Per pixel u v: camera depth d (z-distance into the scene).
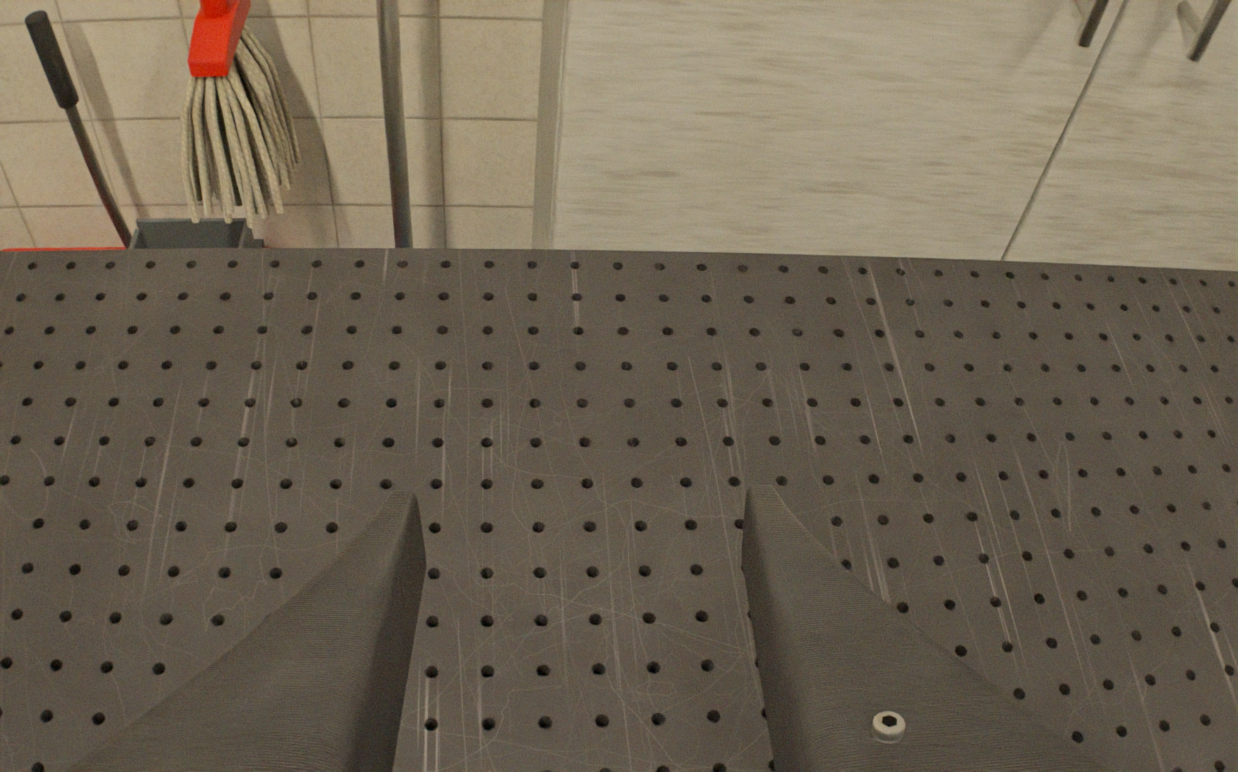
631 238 0.882
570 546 0.521
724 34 0.728
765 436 0.573
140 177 1.336
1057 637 0.516
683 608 0.507
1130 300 0.671
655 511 0.538
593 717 0.469
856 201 0.866
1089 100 0.791
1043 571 0.539
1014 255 0.930
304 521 0.512
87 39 1.159
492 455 0.547
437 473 0.537
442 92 1.280
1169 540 0.559
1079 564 0.544
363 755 0.108
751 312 0.626
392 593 0.128
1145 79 0.776
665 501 0.542
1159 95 0.790
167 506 0.507
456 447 0.548
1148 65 0.765
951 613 0.519
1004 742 0.103
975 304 0.652
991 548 0.545
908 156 0.829
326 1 1.161
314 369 0.568
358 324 0.590
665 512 0.538
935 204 0.874
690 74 0.754
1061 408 0.608
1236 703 0.501
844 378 0.604
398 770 0.443
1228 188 0.876
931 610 0.519
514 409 0.566
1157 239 0.924
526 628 0.492
